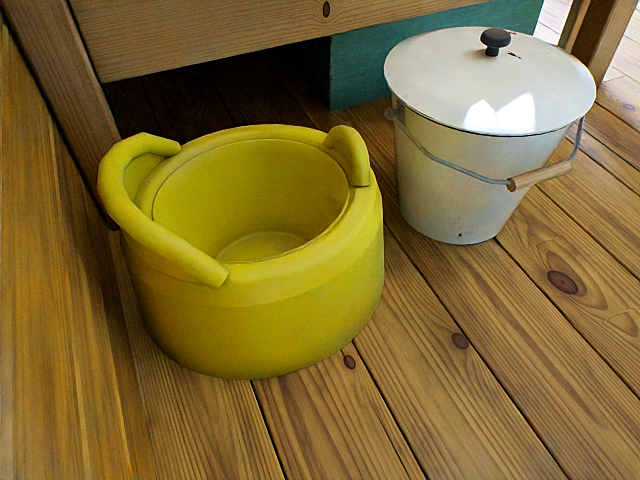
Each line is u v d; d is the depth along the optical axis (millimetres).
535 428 494
